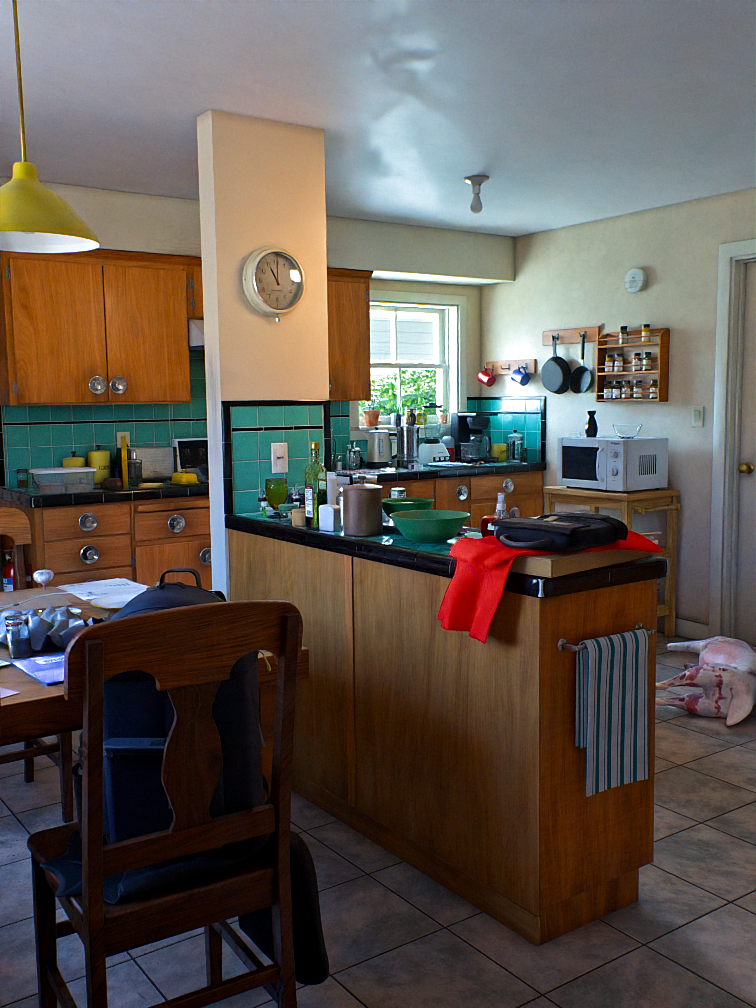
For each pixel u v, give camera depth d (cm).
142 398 500.0
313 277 378.3
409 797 282.9
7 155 412.9
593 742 238.8
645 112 360.2
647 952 240.0
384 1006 219.9
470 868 262.4
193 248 507.4
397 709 284.6
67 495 450.1
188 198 501.6
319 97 336.2
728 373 513.8
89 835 166.8
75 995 226.1
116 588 311.1
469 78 318.4
